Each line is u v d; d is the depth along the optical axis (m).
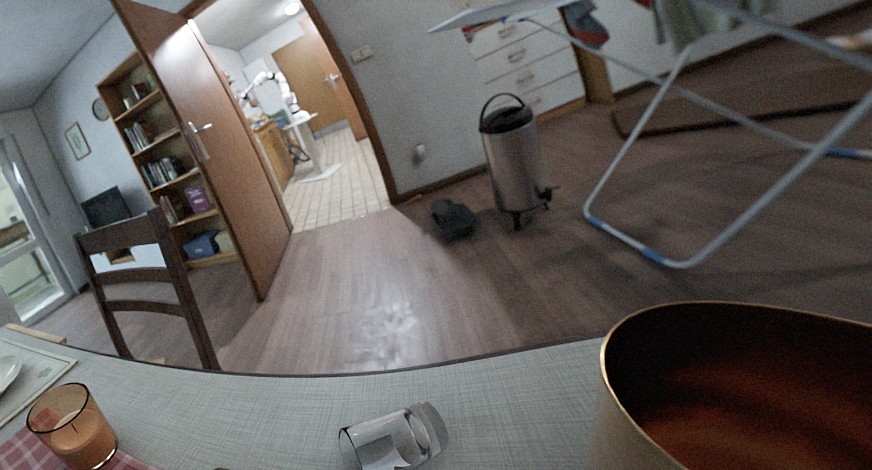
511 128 0.591
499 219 0.766
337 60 1.568
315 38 3.469
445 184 1.301
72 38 2.635
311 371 0.875
